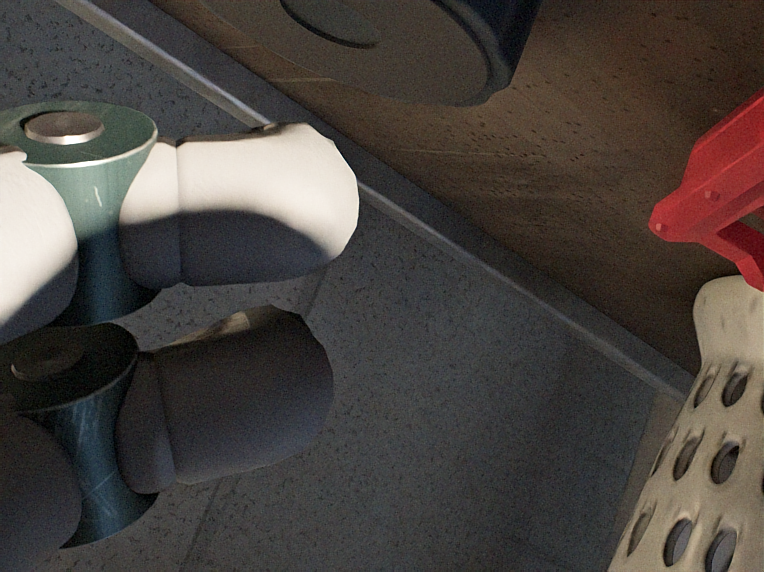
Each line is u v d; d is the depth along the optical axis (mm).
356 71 244
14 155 94
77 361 101
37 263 92
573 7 240
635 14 234
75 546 102
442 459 556
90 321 100
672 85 258
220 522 468
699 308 375
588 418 634
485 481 578
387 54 229
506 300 583
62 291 95
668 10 228
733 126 244
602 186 333
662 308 431
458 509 565
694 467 340
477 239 417
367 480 523
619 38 246
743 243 269
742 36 227
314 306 497
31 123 99
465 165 357
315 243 104
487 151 338
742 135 235
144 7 319
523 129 313
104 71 423
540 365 604
